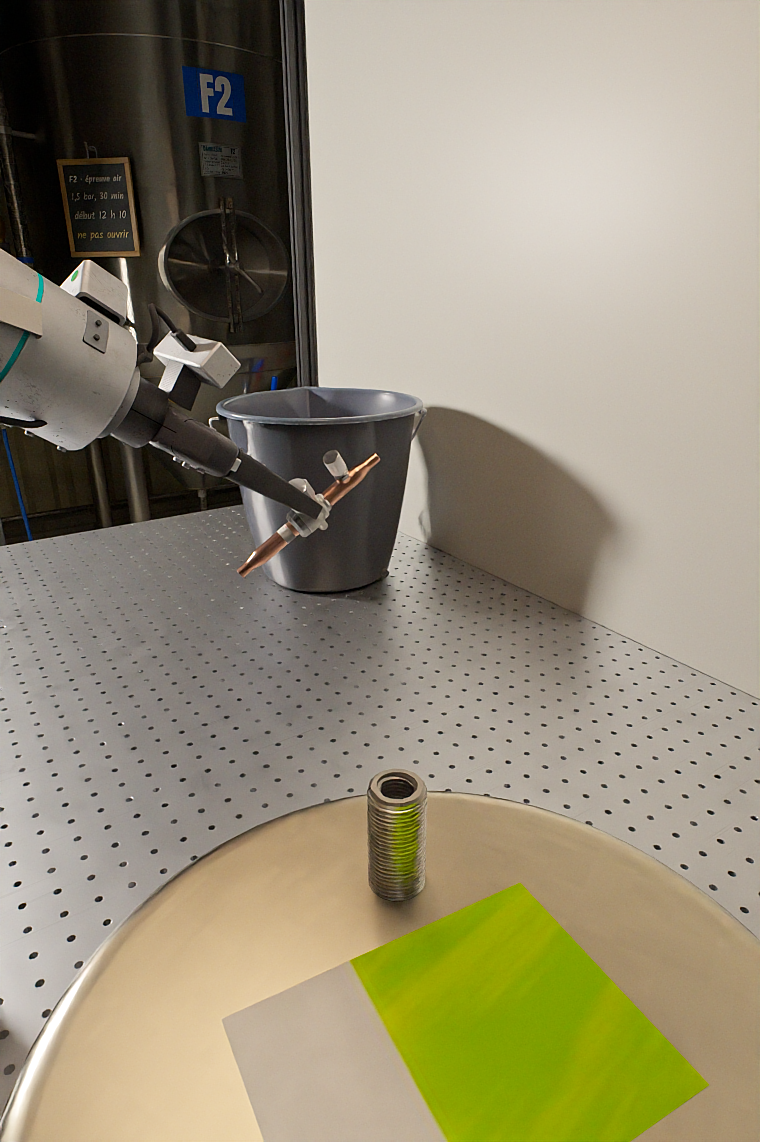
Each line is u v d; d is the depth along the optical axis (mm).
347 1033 183
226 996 193
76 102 2149
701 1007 189
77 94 2140
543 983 196
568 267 881
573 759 690
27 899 535
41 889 544
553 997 192
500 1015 187
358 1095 169
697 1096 168
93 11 2053
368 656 885
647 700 787
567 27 811
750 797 637
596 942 208
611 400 869
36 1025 443
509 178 930
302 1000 192
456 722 749
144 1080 173
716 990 194
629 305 820
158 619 987
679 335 776
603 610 952
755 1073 173
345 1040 181
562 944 208
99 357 467
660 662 867
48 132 2214
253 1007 190
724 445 759
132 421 517
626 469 872
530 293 942
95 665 867
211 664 868
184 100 2170
